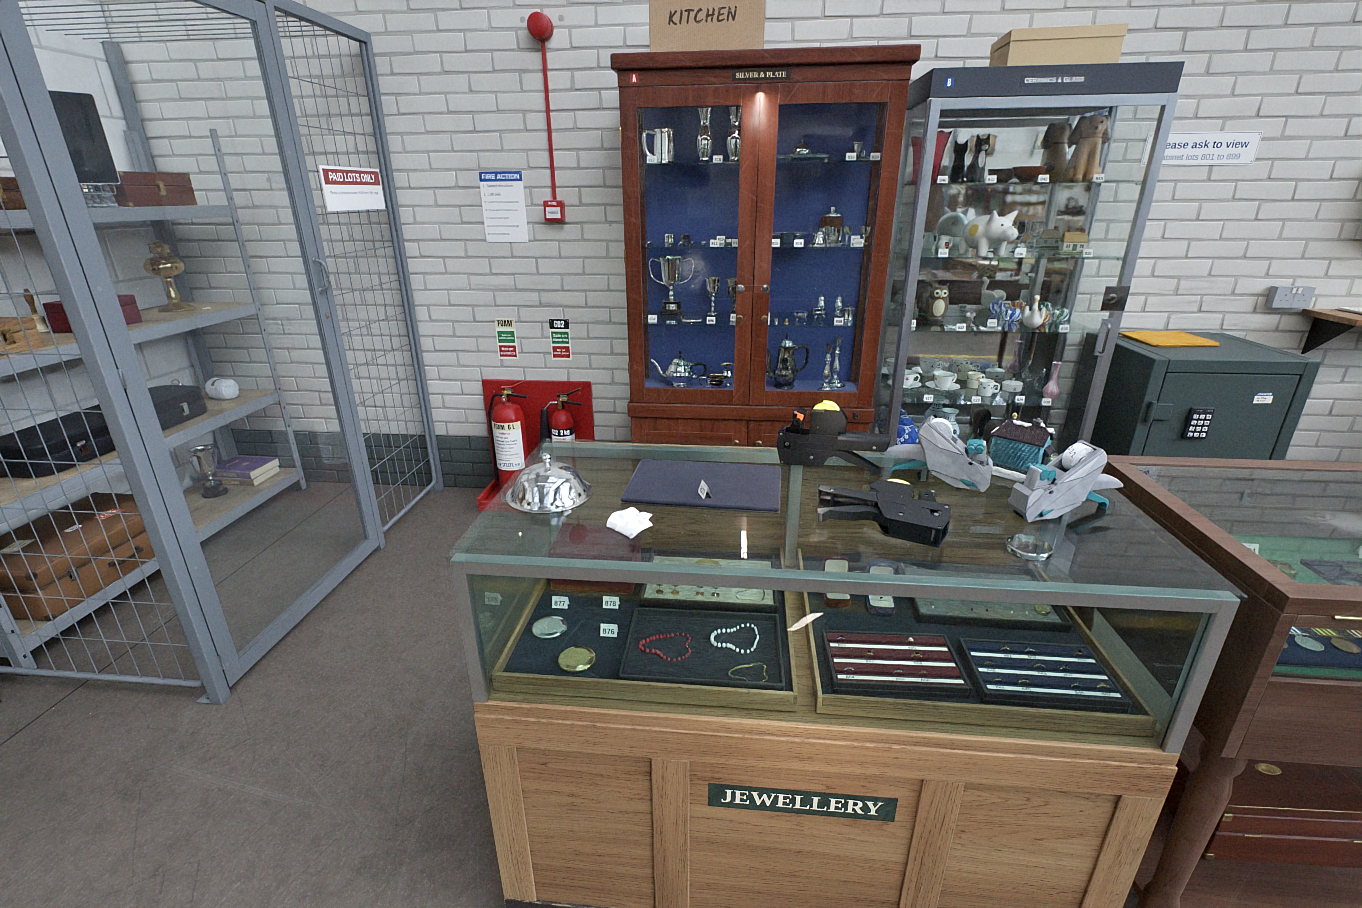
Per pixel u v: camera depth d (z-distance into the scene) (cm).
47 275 258.1
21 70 140.0
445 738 187.8
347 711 197.9
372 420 339.1
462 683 208.9
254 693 205.4
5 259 243.2
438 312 312.5
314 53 274.5
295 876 150.0
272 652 223.8
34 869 152.1
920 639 124.8
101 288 158.9
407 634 232.4
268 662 219.0
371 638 230.5
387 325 317.6
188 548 186.7
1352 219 258.3
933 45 250.4
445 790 171.4
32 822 163.6
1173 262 270.7
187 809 166.7
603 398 320.9
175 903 144.5
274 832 160.5
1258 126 249.4
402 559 280.3
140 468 170.6
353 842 157.8
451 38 266.7
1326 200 256.7
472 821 162.9
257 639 215.6
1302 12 234.8
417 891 146.6
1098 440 269.3
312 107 282.6
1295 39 238.1
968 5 244.4
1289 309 272.9
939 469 126.0
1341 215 258.0
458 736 188.5
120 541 245.2
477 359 319.7
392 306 313.9
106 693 206.0
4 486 219.9
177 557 182.8
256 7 205.5
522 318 309.2
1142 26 241.2
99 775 176.7
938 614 132.0
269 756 182.3
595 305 303.2
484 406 329.3
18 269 247.7
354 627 236.4
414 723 193.2
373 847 156.6
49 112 145.8
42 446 224.5
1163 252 269.6
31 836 160.0
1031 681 113.9
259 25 207.0
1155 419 241.2
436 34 266.7
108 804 168.3
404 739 187.6
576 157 279.5
